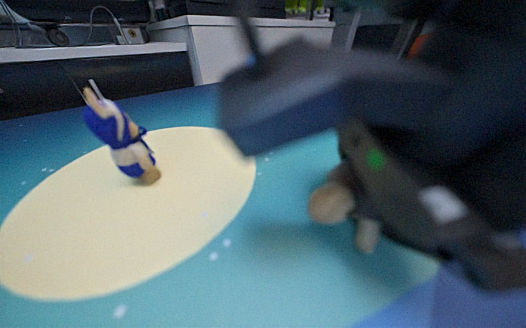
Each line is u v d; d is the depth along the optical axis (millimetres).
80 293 117
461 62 57
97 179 212
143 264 131
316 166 225
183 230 154
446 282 118
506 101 53
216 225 157
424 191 74
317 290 116
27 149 274
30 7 511
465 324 101
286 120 52
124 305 111
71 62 505
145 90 656
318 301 111
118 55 563
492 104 55
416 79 55
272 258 133
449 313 105
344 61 55
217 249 140
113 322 105
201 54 663
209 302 112
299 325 102
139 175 189
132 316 107
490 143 65
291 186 196
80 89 544
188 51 695
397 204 71
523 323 101
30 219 167
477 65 54
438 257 85
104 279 124
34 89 485
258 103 50
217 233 151
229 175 213
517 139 57
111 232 154
